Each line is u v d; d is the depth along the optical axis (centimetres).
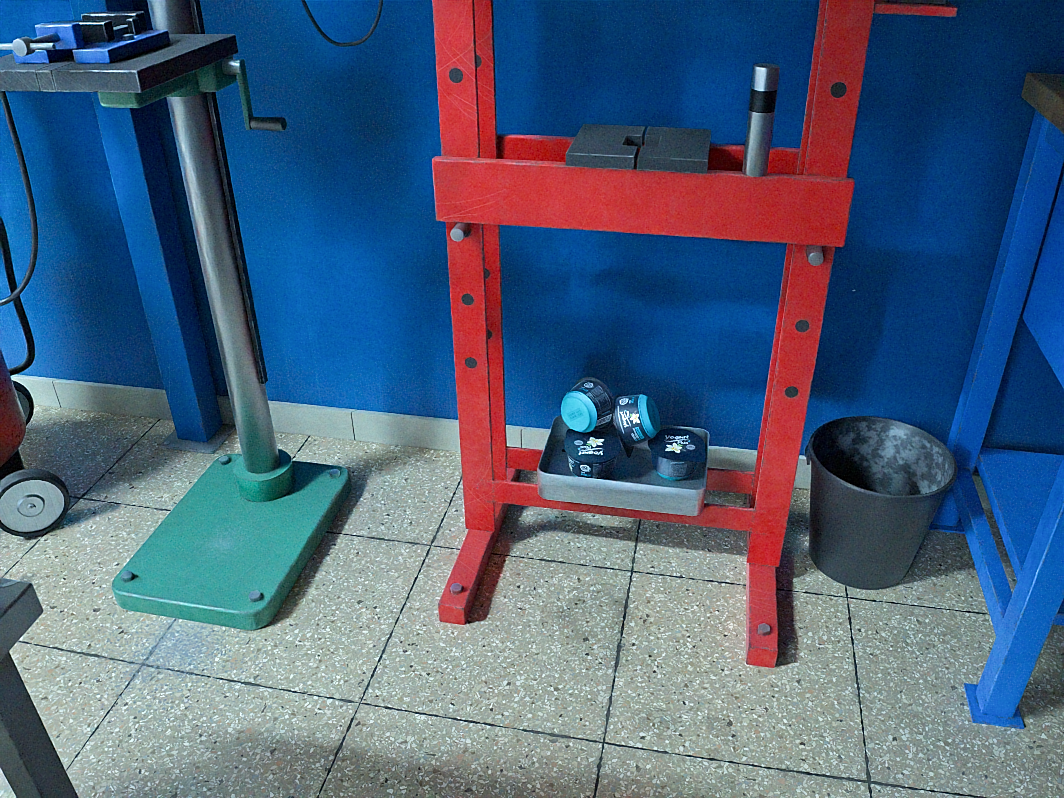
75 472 201.1
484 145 146.3
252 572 165.9
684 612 162.2
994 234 158.2
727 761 135.2
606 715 142.9
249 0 163.2
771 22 147.8
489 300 161.0
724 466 193.8
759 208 129.6
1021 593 129.6
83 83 113.3
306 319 197.5
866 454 174.7
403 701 145.8
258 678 150.0
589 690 147.3
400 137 171.4
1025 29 140.3
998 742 136.6
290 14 163.1
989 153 151.3
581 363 189.4
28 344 201.9
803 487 192.5
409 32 160.6
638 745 138.0
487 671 151.0
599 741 138.7
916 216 159.5
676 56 153.7
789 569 171.4
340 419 208.3
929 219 159.2
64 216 196.2
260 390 174.8
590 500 161.0
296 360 203.9
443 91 131.9
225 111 175.7
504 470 180.4
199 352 202.0
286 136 175.9
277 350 203.5
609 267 176.8
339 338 198.4
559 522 184.5
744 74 153.0
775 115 155.5
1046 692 144.6
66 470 201.8
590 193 133.6
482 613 162.7
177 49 123.0
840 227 128.6
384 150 173.4
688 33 151.4
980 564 152.0
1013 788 129.6
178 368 199.3
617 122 161.7
